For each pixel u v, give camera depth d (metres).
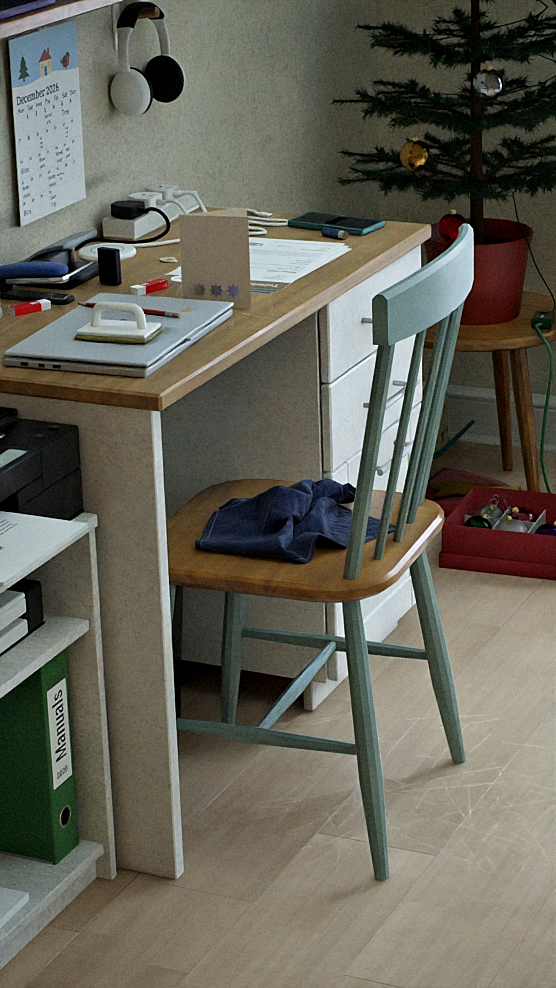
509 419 4.909
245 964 3.157
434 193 4.376
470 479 4.904
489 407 5.124
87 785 3.341
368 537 3.403
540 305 4.723
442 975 3.116
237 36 4.348
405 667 4.047
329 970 3.136
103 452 3.181
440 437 5.095
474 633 4.175
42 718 3.229
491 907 3.278
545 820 3.512
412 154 4.339
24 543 2.918
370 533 3.418
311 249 3.797
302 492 3.439
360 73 4.904
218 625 3.905
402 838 3.474
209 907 3.302
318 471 3.723
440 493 4.765
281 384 3.699
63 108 3.768
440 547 4.571
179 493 3.850
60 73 3.745
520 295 4.633
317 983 3.107
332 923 3.251
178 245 3.859
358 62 4.887
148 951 3.196
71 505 3.165
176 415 3.802
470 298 4.577
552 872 3.365
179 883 3.368
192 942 3.214
